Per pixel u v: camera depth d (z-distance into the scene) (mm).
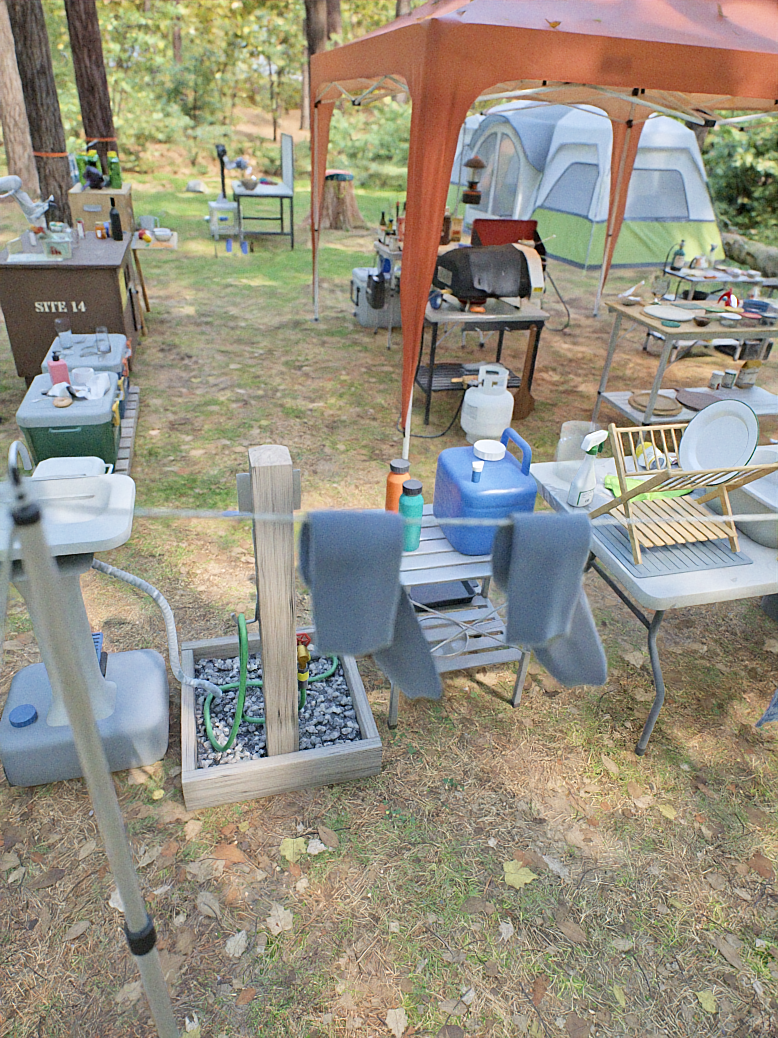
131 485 1805
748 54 3175
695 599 1702
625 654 2558
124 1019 1457
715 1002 1549
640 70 3086
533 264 4060
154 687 2048
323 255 9230
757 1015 1531
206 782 1847
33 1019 1448
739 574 1773
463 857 1820
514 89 5172
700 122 3318
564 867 1809
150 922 814
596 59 3009
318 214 5881
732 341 5922
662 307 3801
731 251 10724
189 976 1535
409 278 3328
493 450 1950
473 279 3912
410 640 667
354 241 10374
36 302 4090
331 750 1943
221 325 6049
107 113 9182
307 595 2765
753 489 1877
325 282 7800
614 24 3272
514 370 5417
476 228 5719
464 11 2905
